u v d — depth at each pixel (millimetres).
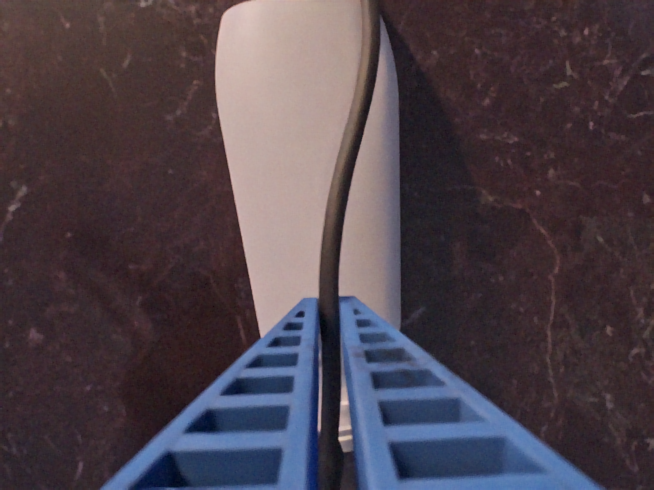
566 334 162
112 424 146
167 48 148
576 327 162
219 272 150
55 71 144
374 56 119
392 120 135
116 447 146
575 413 162
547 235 161
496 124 159
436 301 157
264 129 126
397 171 137
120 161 146
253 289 134
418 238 156
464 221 158
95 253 146
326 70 126
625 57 164
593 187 163
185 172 148
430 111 156
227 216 150
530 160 160
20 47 143
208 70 149
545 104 161
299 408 55
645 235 165
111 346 146
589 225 162
